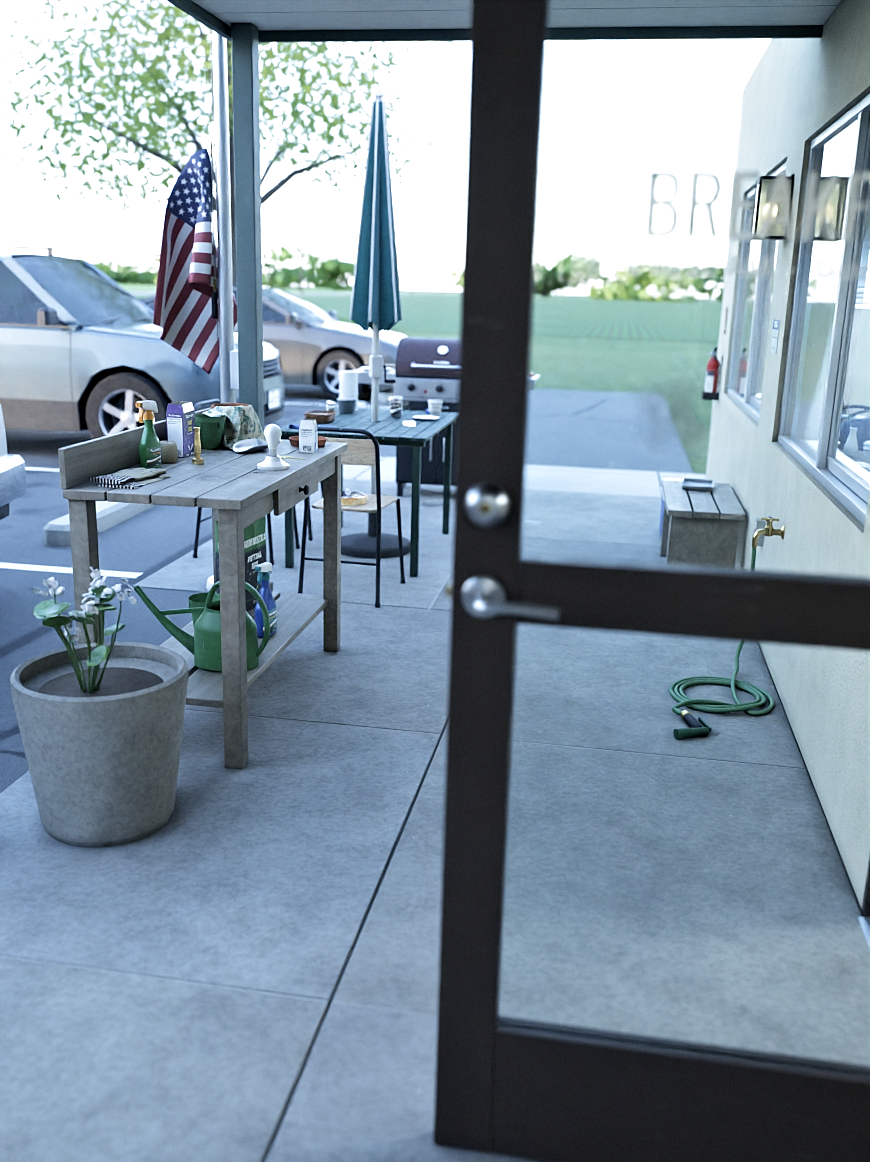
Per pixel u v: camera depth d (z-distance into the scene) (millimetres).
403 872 2754
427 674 4172
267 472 3523
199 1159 1834
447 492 6493
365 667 4228
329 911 2573
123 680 2945
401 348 7509
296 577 5500
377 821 3013
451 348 7464
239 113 4459
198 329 5150
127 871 2721
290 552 5653
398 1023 2188
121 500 3123
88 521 3187
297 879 2707
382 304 5719
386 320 5724
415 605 5074
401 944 2452
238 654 3209
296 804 3098
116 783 2766
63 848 2822
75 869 2723
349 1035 2149
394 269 5755
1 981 2282
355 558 5918
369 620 4826
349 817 3031
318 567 5707
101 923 2498
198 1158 1837
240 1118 1927
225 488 3228
